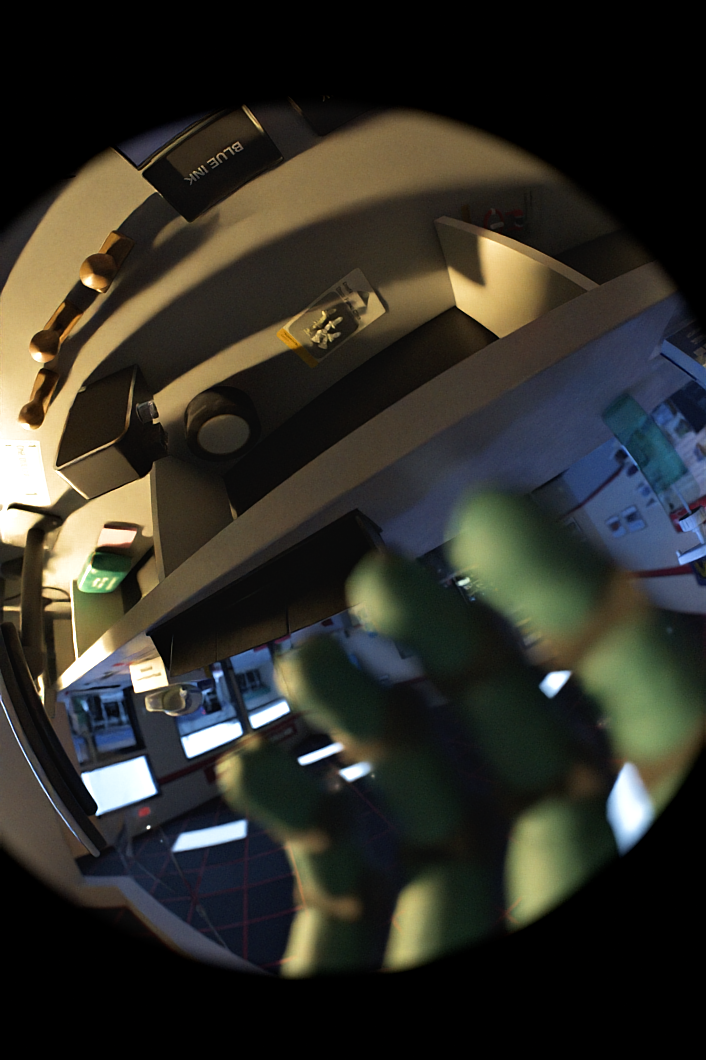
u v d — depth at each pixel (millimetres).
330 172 137
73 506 414
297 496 199
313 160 123
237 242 189
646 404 220
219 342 293
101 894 673
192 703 539
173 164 94
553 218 168
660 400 226
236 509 509
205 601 261
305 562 259
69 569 567
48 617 737
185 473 440
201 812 3555
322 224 192
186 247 175
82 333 202
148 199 116
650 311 74
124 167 78
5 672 176
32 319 154
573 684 3145
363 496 191
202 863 2003
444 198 168
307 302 281
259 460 491
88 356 228
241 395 362
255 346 316
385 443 170
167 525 357
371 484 180
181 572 262
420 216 192
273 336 312
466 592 5871
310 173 136
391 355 382
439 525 330
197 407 337
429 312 331
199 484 458
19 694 179
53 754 184
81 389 253
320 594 233
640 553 3195
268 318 286
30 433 260
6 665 181
